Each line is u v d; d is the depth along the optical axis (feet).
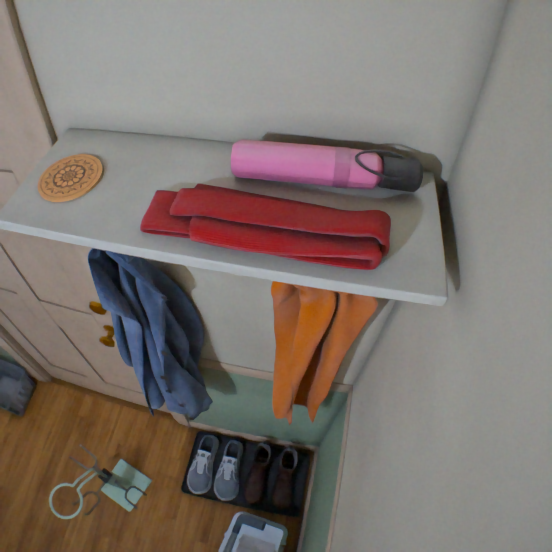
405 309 2.336
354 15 1.396
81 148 1.955
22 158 2.505
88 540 4.993
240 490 5.699
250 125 1.877
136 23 1.577
